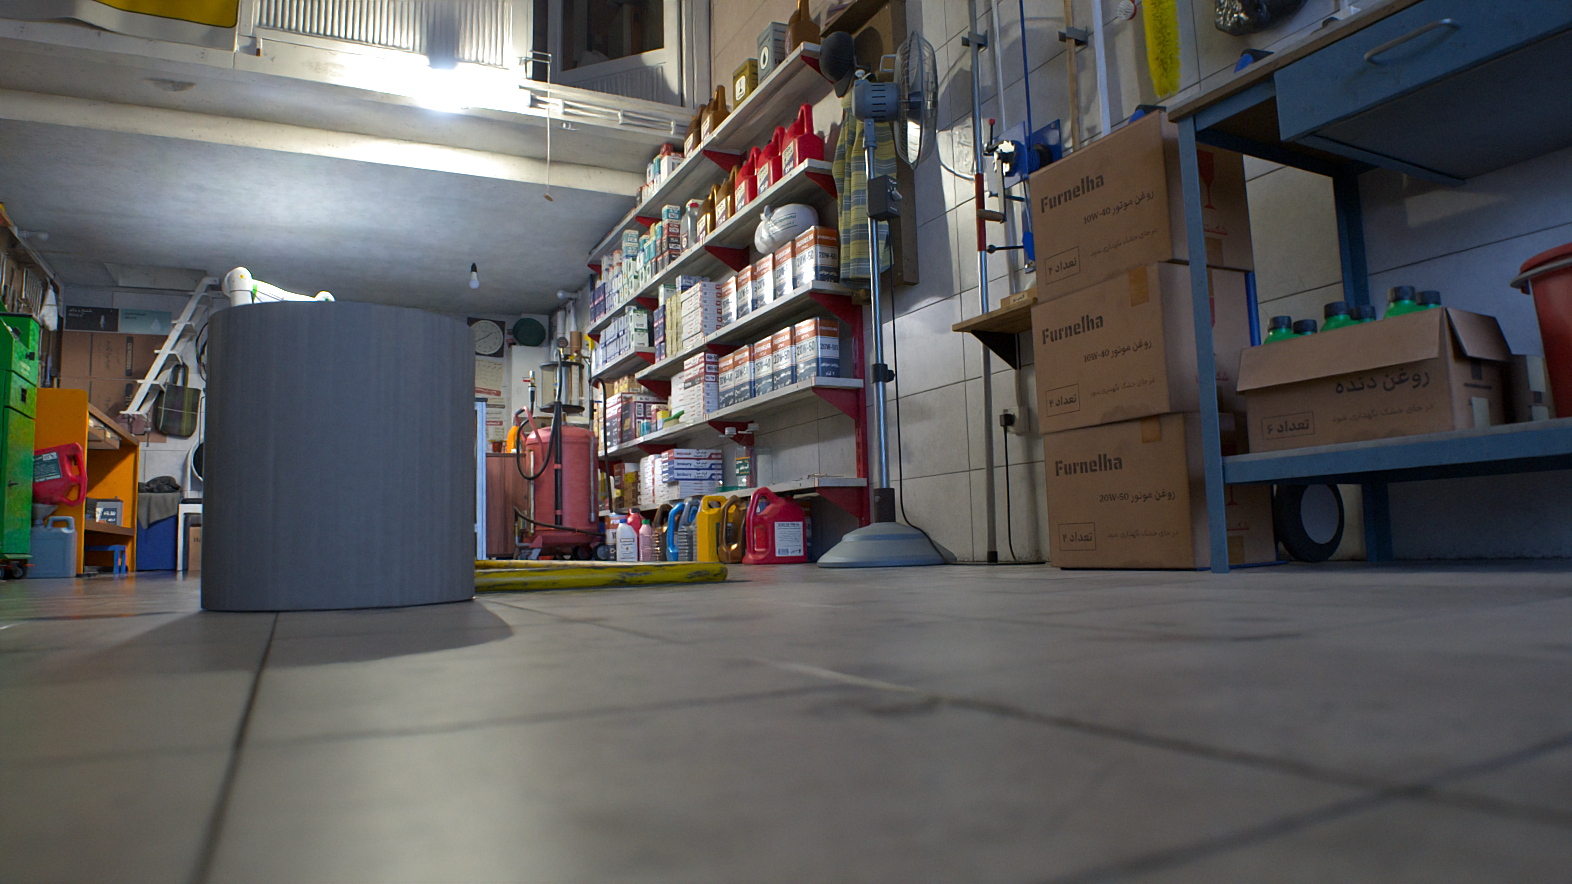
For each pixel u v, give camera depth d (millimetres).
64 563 4407
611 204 5629
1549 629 618
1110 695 445
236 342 1357
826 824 258
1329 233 2022
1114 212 1968
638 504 5400
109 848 242
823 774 315
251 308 1352
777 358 3992
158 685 561
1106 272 1987
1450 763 288
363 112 4617
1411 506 1858
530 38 4695
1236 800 263
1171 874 208
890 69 3225
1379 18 1401
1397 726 346
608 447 5874
